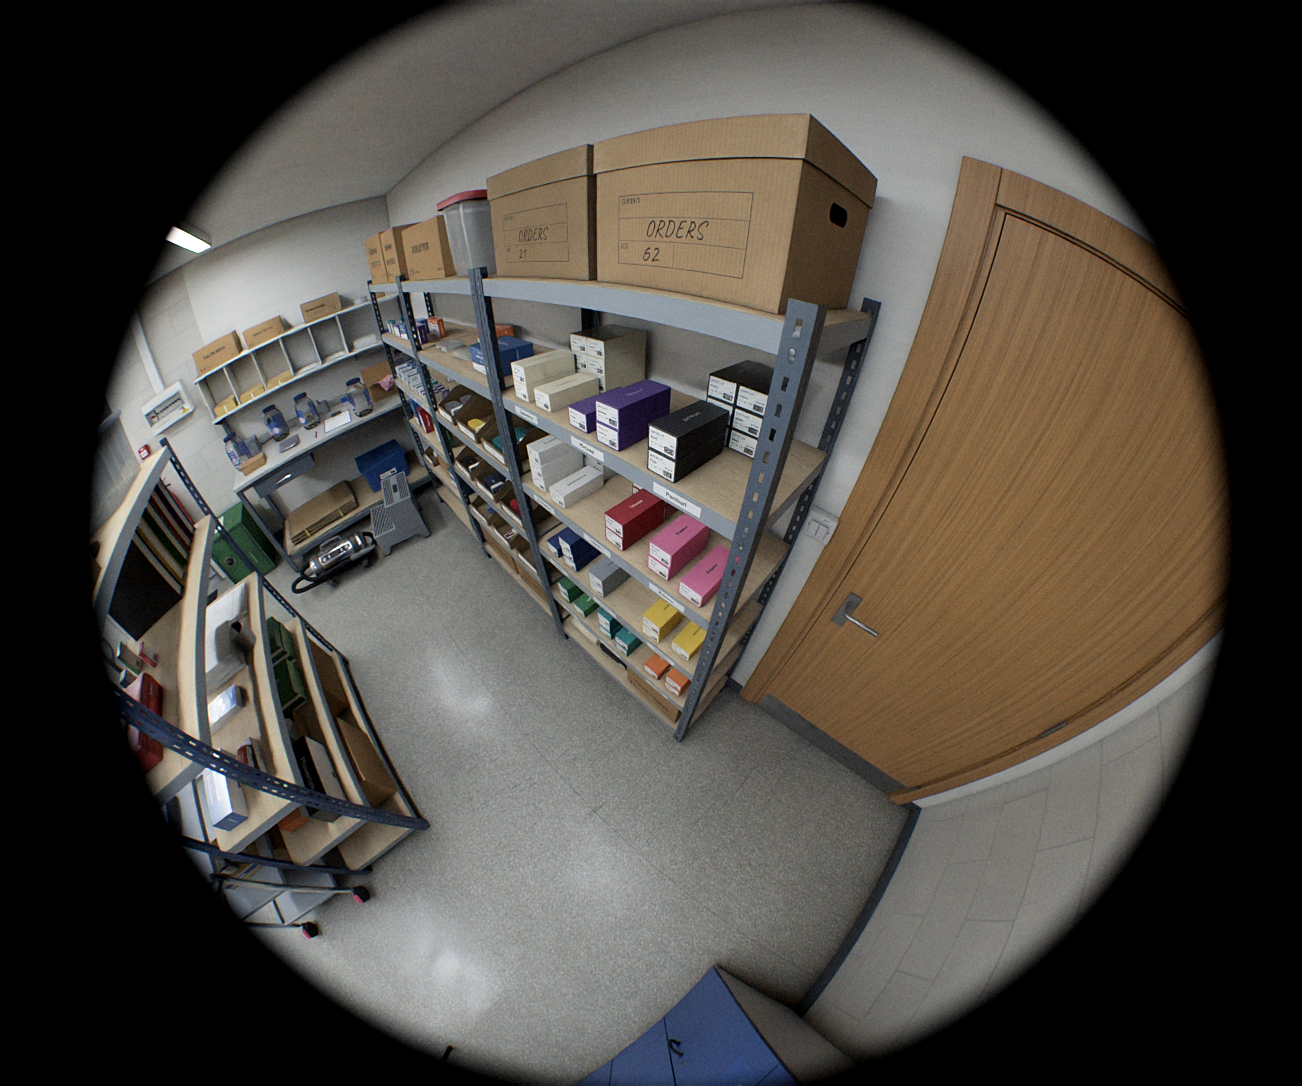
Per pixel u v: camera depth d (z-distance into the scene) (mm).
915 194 418
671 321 490
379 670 1718
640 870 1184
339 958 576
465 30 290
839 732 1405
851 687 1216
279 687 1007
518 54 458
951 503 689
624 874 1167
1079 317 330
